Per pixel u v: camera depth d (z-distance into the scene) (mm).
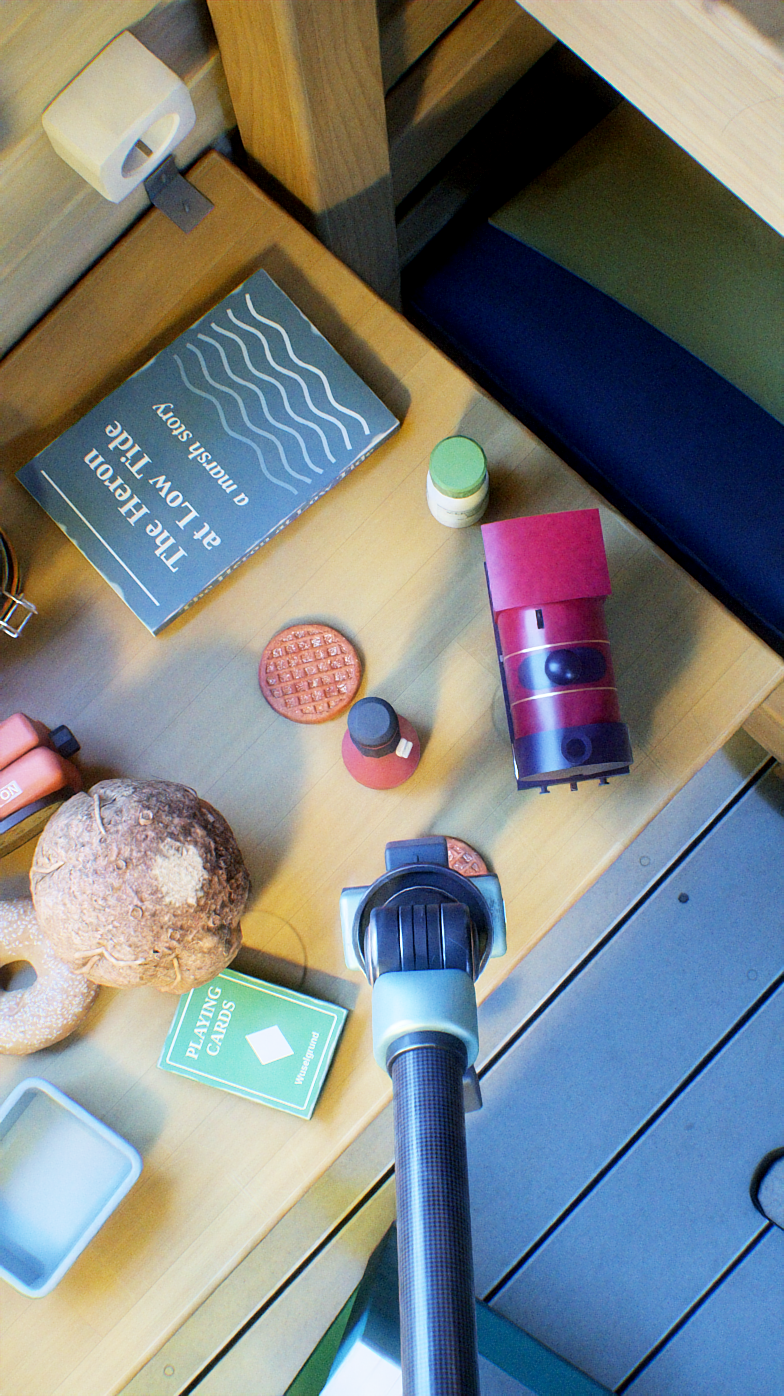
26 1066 1409
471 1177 2146
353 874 1421
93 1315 1392
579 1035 2161
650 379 1805
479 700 1433
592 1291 2134
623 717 1431
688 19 862
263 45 1252
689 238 1712
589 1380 1923
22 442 1455
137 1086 1407
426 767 1428
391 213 1615
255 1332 2132
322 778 1428
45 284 1440
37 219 1354
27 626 1441
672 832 2182
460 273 1815
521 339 1808
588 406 1804
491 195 1893
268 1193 1399
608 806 1425
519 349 1809
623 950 2170
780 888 2175
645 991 2165
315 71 1280
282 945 1416
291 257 1467
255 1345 2131
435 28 1460
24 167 1285
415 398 1456
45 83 1228
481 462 1350
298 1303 2135
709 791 2186
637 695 1432
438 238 1860
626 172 1724
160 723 1433
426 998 1099
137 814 1314
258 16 1214
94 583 1444
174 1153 1402
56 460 1435
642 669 1434
